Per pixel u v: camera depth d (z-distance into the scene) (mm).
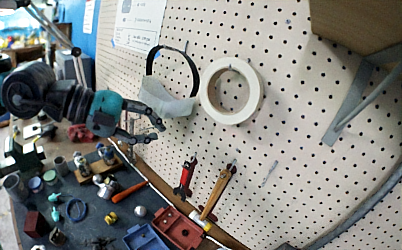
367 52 126
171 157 492
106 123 200
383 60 106
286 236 321
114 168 645
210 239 507
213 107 281
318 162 241
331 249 251
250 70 227
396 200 150
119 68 539
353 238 214
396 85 127
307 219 278
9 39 1126
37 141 606
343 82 183
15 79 112
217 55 299
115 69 561
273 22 216
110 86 628
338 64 179
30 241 270
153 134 305
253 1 220
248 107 244
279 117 265
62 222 380
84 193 505
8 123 1484
